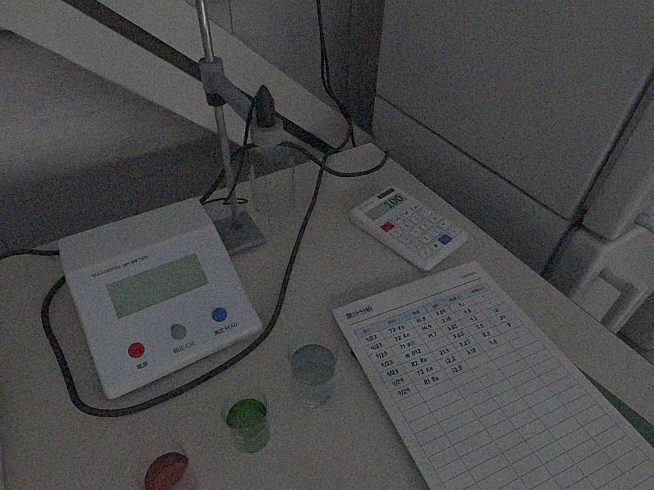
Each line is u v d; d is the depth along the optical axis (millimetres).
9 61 797
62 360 471
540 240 716
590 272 664
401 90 886
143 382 448
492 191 770
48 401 445
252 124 377
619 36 513
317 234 633
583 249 653
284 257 598
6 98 829
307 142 945
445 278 561
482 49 684
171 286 492
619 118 545
